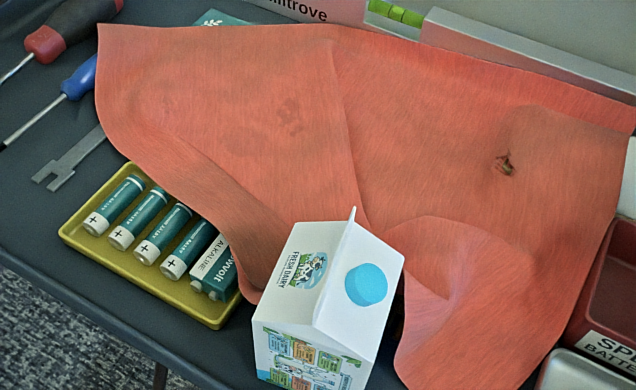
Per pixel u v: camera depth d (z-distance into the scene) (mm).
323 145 429
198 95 460
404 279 307
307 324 248
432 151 443
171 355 314
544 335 349
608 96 432
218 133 445
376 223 400
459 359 343
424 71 496
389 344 348
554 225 390
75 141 436
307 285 264
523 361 342
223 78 484
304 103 462
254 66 493
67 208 399
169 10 539
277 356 291
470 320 359
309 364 284
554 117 423
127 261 372
